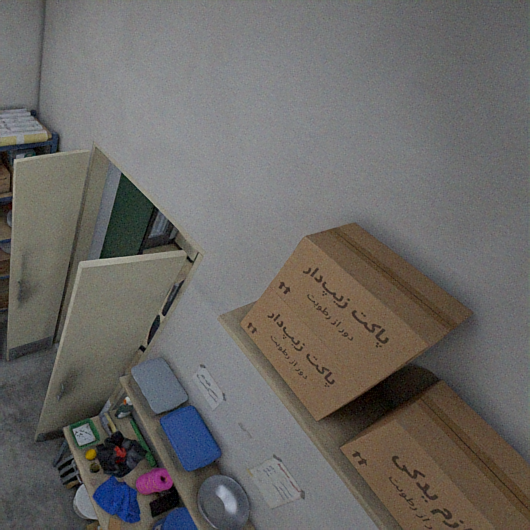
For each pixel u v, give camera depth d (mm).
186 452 1218
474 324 484
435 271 545
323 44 691
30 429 2625
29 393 2870
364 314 525
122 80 1555
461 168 484
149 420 1435
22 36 2278
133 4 1347
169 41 1205
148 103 1412
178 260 1281
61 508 2164
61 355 1613
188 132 1221
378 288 521
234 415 1160
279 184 894
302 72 759
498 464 390
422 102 527
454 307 479
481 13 408
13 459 2437
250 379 1077
